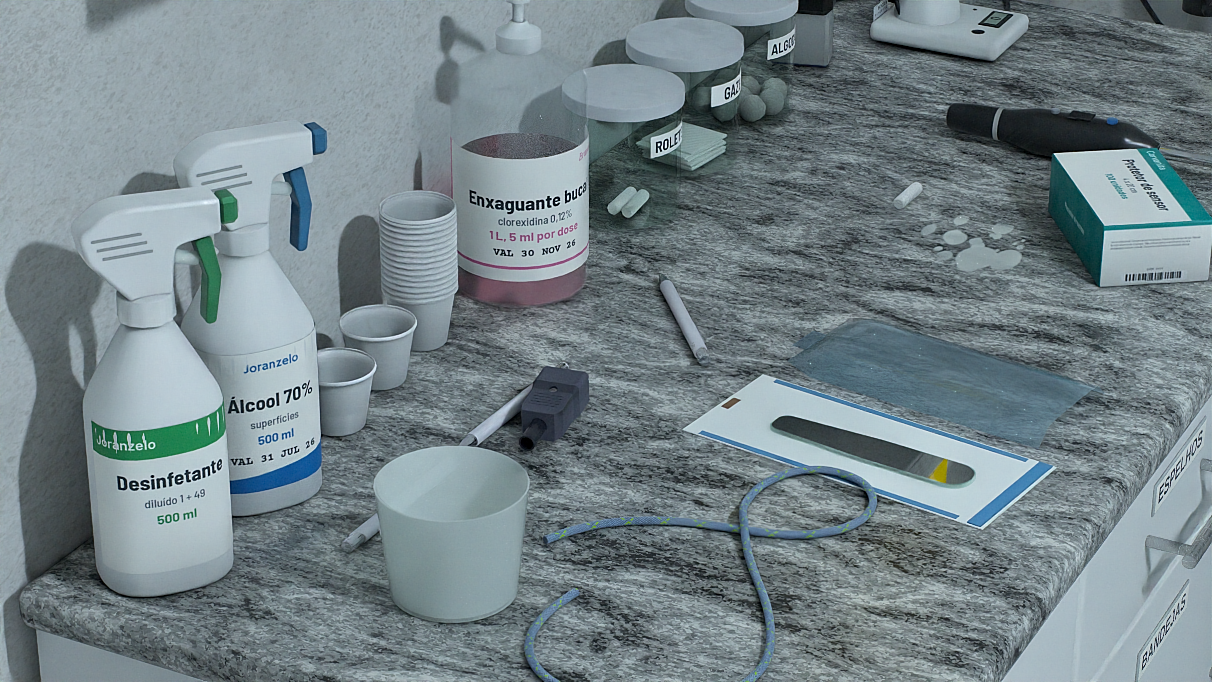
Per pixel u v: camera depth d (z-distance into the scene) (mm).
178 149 1916
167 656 1792
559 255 2173
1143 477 1988
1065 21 2728
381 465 1974
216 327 1857
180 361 1777
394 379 2067
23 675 1883
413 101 2178
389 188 2173
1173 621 2246
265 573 1850
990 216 2338
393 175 2175
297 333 1875
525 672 1751
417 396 2062
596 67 2331
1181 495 2193
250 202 1843
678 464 1977
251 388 1870
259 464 1895
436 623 1799
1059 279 2235
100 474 1790
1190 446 2177
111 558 1814
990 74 2609
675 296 2183
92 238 1728
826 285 2224
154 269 1753
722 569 1857
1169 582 2217
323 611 1810
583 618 1805
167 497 1793
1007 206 2355
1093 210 2226
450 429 2019
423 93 2189
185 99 1911
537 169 2135
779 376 2091
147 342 1767
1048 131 2422
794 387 2075
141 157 1880
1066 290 2218
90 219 1733
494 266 2170
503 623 1799
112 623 1806
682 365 2106
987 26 2653
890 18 2670
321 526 1902
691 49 2367
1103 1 3449
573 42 2392
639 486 1950
